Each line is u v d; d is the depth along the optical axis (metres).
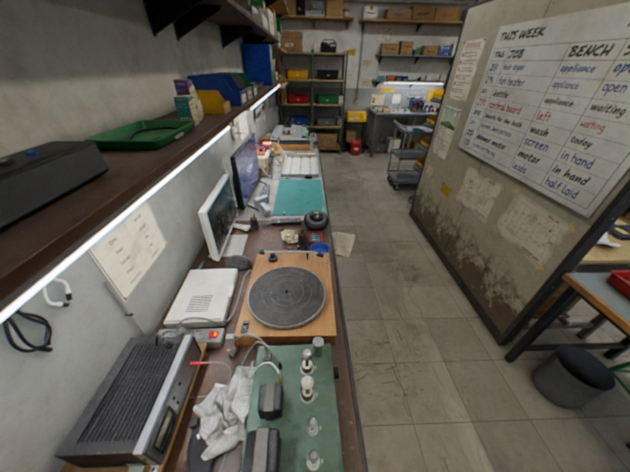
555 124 1.278
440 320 1.845
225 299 0.925
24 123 0.473
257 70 2.124
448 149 2.265
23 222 0.310
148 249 0.836
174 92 1.012
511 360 1.572
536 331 1.385
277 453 0.503
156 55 0.892
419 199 2.856
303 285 0.928
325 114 5.126
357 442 0.618
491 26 1.729
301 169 2.191
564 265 1.247
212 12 0.997
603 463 1.191
